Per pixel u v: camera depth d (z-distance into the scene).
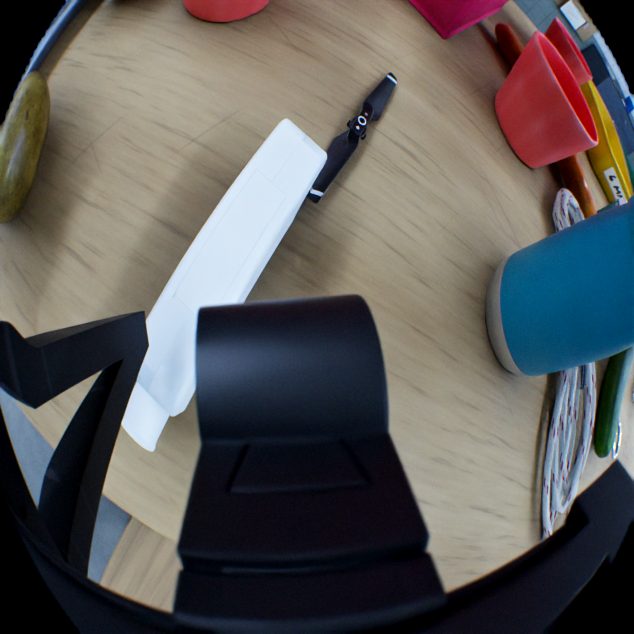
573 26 1.274
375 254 0.203
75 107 0.152
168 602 0.221
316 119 0.205
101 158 0.157
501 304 0.203
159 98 0.174
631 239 0.099
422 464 0.192
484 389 0.216
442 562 0.187
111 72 0.164
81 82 0.155
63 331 0.064
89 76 0.158
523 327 0.184
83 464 0.060
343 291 0.193
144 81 0.172
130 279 0.156
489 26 0.325
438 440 0.198
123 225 0.158
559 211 0.263
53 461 0.058
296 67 0.208
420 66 0.249
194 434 0.156
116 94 0.164
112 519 0.779
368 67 0.228
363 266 0.199
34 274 0.133
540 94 0.204
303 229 0.191
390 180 0.215
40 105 0.101
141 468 0.143
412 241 0.213
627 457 0.340
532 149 0.251
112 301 0.151
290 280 0.184
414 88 0.240
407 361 0.199
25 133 0.092
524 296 0.182
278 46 0.206
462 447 0.203
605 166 0.343
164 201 0.168
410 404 0.195
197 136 0.179
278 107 0.198
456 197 0.233
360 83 0.223
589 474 0.264
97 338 0.072
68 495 0.053
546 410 0.239
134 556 0.220
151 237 0.163
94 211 0.153
